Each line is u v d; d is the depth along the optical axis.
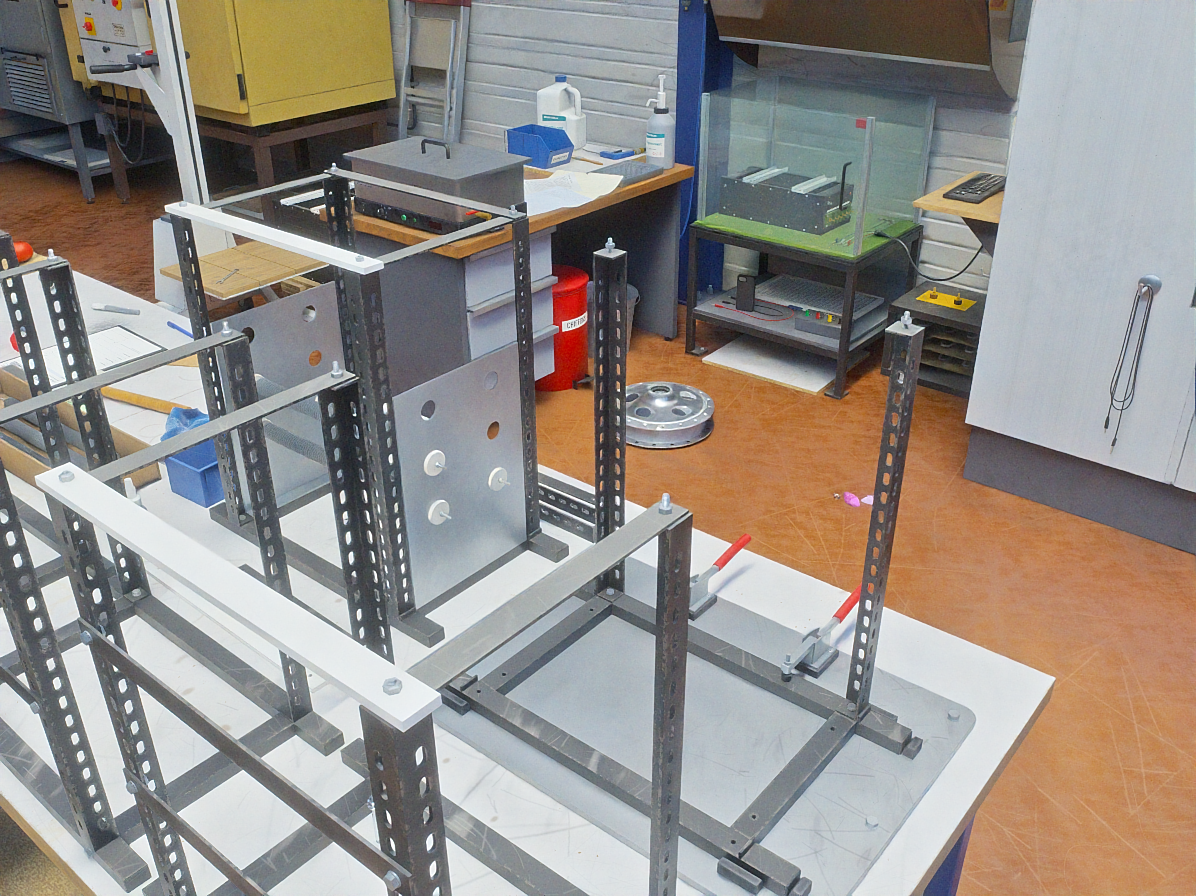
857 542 3.281
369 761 0.658
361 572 1.165
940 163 4.253
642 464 3.711
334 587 1.634
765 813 1.214
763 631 1.534
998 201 3.383
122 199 6.698
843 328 4.010
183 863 1.088
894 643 1.526
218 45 5.172
